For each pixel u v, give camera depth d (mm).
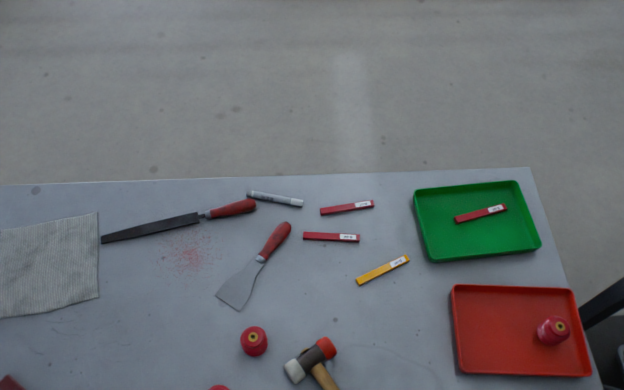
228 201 1124
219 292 1012
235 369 940
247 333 915
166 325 978
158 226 1077
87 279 1020
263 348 928
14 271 1026
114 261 1044
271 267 1046
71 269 1031
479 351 965
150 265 1041
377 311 1004
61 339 960
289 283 1029
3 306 988
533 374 920
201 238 1076
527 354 965
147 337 966
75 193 1124
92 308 992
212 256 1055
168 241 1070
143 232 1070
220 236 1079
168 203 1117
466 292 1024
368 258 1062
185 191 1134
